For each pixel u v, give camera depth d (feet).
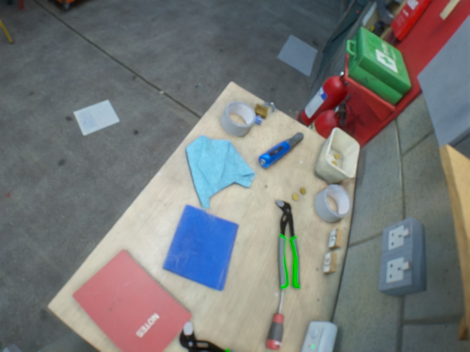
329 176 2.444
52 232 3.464
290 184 2.371
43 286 2.811
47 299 2.702
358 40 2.927
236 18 10.879
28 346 2.131
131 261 1.464
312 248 1.926
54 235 3.443
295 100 8.101
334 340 1.199
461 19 1.924
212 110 2.774
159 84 6.803
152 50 7.709
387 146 2.396
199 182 2.078
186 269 1.550
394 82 2.413
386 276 1.207
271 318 1.429
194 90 7.052
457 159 0.963
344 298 1.550
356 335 1.178
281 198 2.230
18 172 3.913
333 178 2.425
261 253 1.800
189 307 1.373
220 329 1.307
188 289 1.464
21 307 2.460
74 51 6.635
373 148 2.668
